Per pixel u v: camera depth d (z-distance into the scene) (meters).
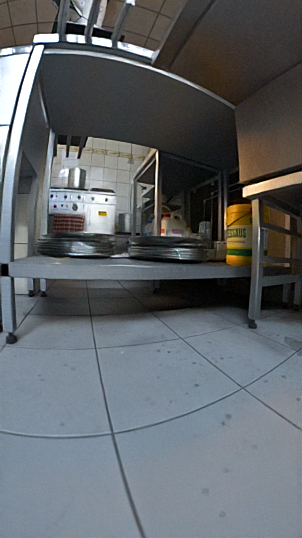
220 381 0.397
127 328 0.714
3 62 0.419
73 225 2.386
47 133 1.068
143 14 2.317
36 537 0.075
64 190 2.376
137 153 3.437
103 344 0.571
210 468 0.193
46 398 0.303
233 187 1.479
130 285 1.616
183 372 0.445
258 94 0.531
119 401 0.337
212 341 0.614
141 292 1.366
